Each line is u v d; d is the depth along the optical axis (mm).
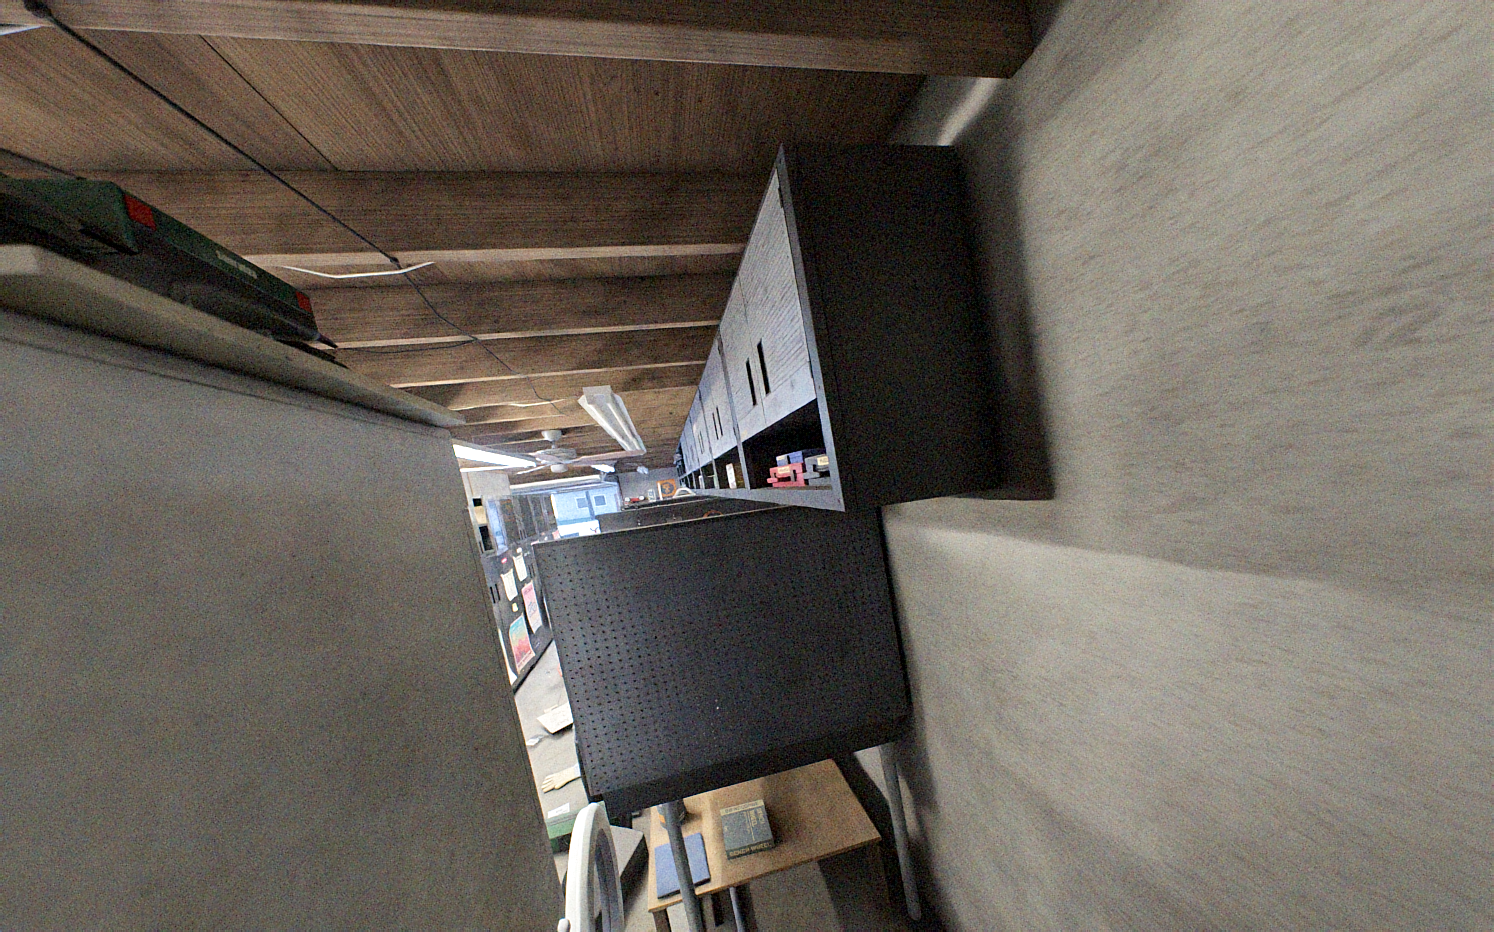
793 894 1444
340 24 404
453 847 417
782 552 1089
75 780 182
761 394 964
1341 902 412
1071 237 531
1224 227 397
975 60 530
